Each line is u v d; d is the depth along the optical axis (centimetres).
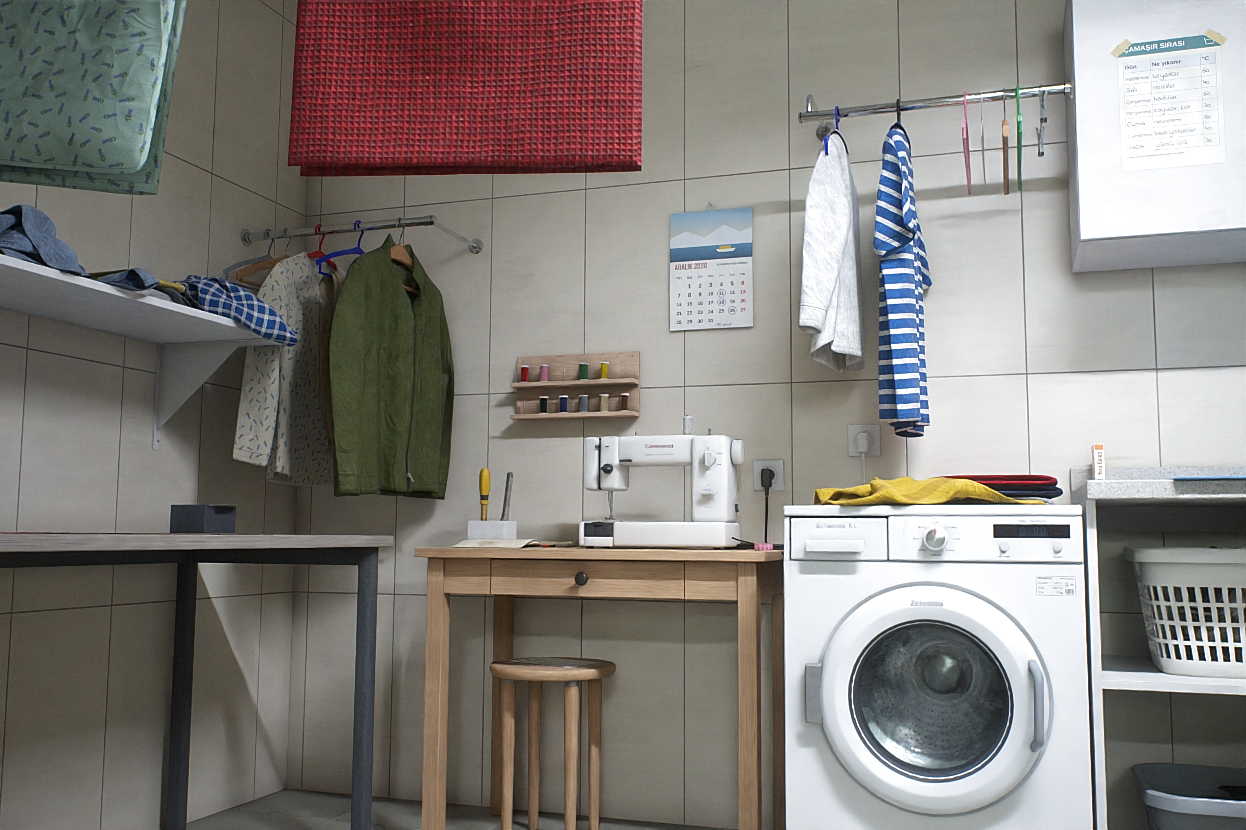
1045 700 222.0
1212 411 279.0
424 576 343.7
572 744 284.3
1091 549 231.2
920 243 299.7
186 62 317.5
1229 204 251.1
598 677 288.1
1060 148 296.5
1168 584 237.6
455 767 334.4
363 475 298.7
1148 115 258.2
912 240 255.7
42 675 264.7
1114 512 281.7
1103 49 262.8
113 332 286.3
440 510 344.1
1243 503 249.6
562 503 331.6
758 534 312.2
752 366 317.3
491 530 314.3
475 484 341.2
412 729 340.0
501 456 339.4
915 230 273.1
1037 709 217.2
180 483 310.6
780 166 320.4
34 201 266.2
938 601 229.3
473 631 336.8
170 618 305.5
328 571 354.6
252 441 303.1
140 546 206.1
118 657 287.3
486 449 341.2
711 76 329.7
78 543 192.4
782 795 295.6
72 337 275.9
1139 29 260.7
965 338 299.6
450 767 334.9
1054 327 292.7
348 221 364.8
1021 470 291.9
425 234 355.2
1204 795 260.8
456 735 335.2
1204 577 234.5
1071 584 225.2
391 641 345.1
